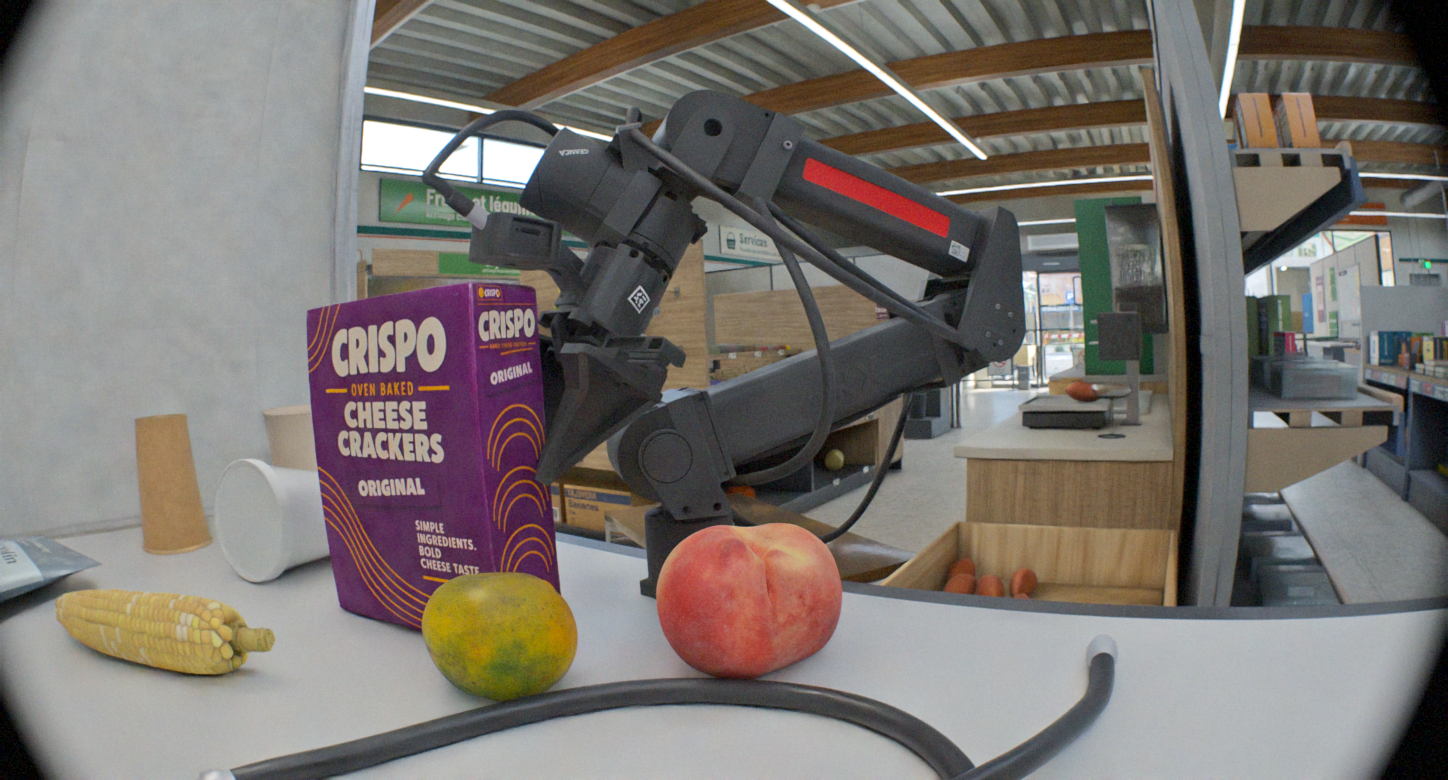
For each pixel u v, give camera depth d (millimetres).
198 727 245
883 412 5413
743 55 6471
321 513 524
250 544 480
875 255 8476
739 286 9674
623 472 449
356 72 834
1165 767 203
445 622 301
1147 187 10189
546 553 419
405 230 6340
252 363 761
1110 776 210
